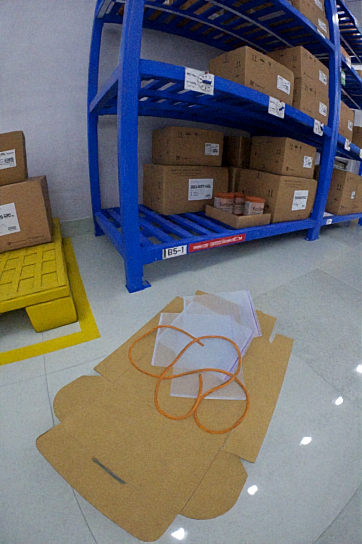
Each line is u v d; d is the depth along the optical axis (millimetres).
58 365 471
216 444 335
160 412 390
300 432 345
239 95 637
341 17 729
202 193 1175
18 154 615
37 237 763
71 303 579
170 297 758
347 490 207
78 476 226
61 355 500
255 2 529
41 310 533
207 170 1129
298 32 703
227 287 828
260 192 1116
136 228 677
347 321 650
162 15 711
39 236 766
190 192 1133
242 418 379
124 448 301
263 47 967
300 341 581
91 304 697
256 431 356
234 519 207
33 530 135
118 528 183
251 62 615
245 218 977
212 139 1083
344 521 153
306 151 1040
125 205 625
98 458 270
